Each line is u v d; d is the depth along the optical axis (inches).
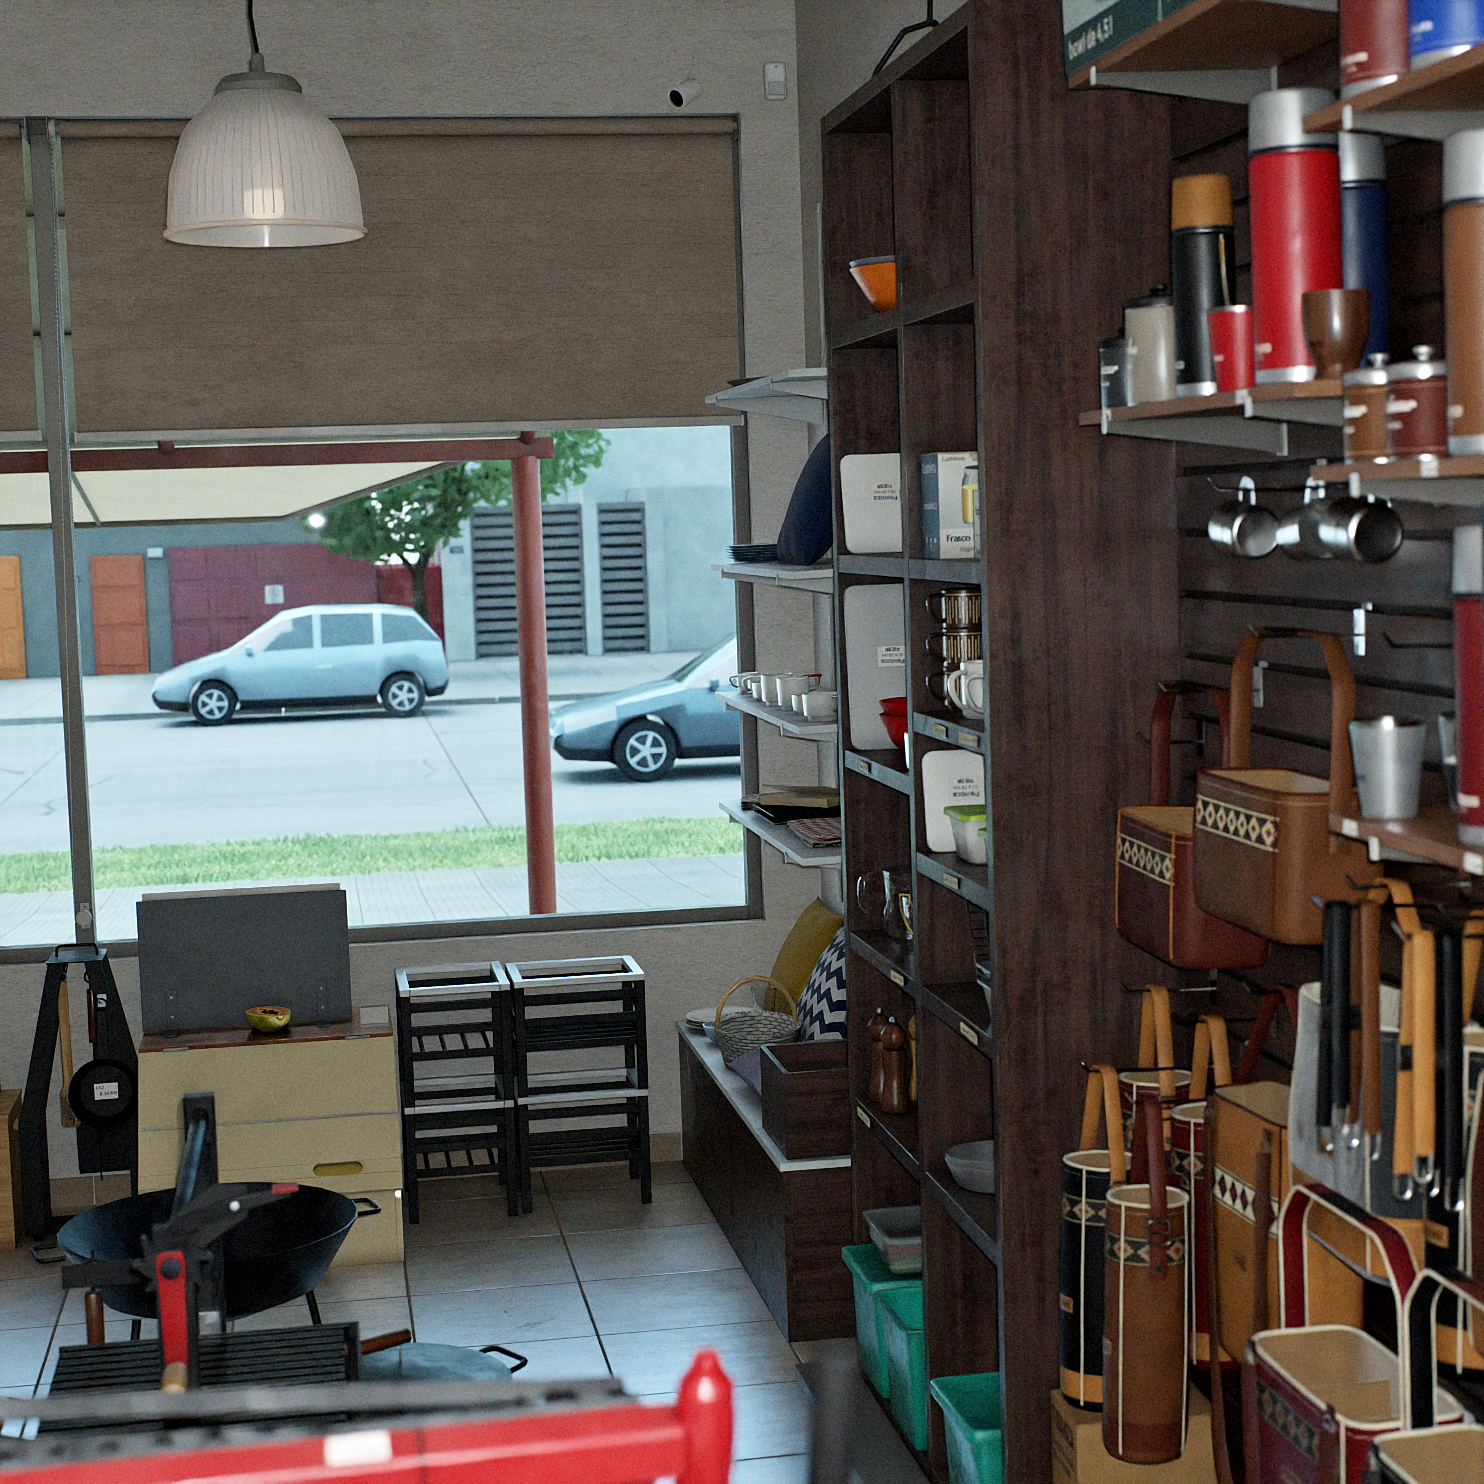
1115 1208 137.37
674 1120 275.21
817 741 274.04
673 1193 262.06
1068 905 155.51
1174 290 127.39
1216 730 149.51
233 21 257.39
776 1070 216.05
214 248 259.47
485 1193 264.43
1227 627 146.90
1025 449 152.58
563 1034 262.00
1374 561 116.64
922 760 174.05
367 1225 240.13
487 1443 58.73
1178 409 124.23
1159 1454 137.53
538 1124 272.62
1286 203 113.48
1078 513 153.50
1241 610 144.54
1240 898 126.75
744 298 269.96
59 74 254.88
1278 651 139.27
